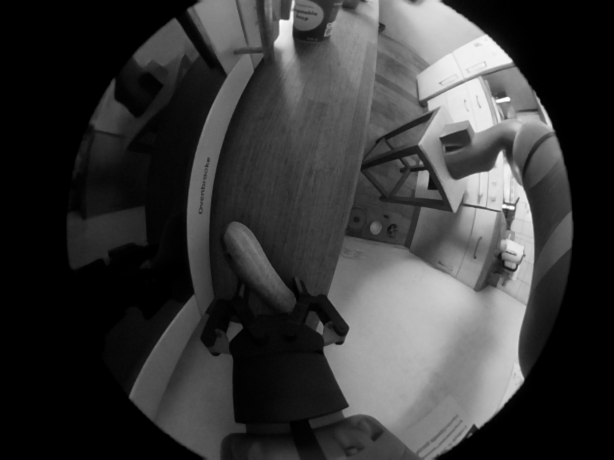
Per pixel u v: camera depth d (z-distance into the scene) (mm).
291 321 109
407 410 64
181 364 74
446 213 817
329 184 179
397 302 380
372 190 1140
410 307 355
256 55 84
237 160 151
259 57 92
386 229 1245
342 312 313
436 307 350
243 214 168
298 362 59
